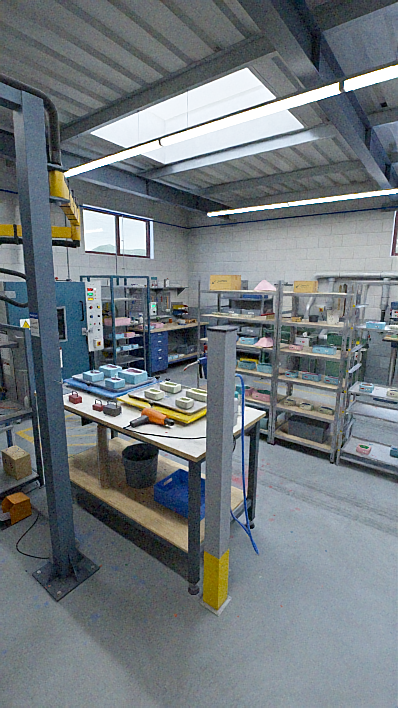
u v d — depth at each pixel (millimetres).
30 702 1392
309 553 2228
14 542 2281
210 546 1769
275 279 6494
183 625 1741
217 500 1687
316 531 2430
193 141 4343
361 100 2958
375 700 1414
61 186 1677
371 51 2317
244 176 5195
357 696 1430
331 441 3536
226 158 4175
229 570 2088
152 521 2149
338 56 2381
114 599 1881
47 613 1789
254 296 6389
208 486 1709
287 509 2669
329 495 2851
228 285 3895
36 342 1714
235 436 2079
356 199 5437
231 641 1663
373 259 5428
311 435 3535
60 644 1633
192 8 1975
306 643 1655
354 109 2864
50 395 1767
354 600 1888
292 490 2918
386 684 1474
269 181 5141
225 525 1751
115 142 3987
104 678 1491
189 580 1922
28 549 2224
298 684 1477
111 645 1635
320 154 4245
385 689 1455
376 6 1807
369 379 5752
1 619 1748
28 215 1575
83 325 4650
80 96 2961
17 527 2423
